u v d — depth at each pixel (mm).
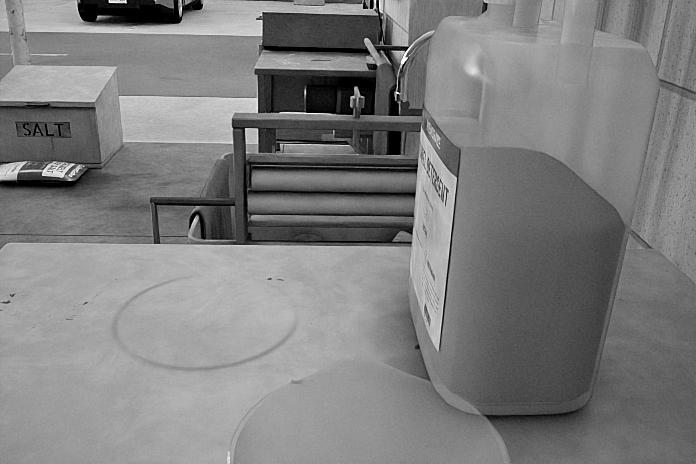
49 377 443
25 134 4067
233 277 588
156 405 421
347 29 3494
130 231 3306
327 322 523
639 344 508
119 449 382
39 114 4023
